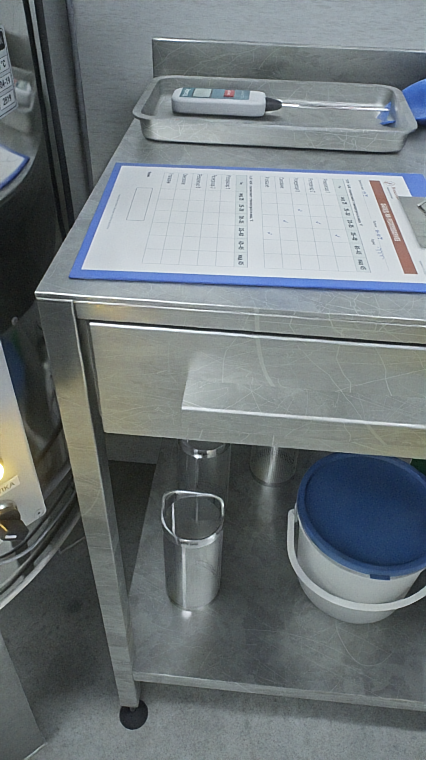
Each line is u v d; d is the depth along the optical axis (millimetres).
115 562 708
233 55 831
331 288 468
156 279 469
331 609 961
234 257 496
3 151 500
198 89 770
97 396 555
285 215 555
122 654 868
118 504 1402
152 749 1022
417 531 885
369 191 599
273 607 987
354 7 829
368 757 1020
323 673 909
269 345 469
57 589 1238
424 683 902
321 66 830
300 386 495
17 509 457
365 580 863
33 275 586
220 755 1017
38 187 571
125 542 1325
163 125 679
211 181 609
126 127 967
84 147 985
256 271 480
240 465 1214
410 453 535
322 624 967
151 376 503
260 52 826
